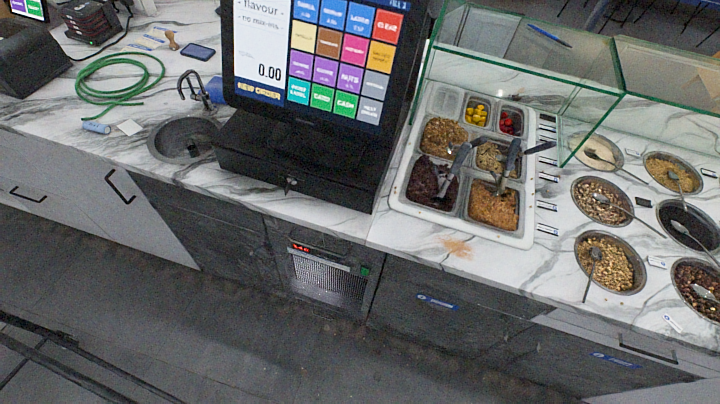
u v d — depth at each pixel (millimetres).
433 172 934
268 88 670
